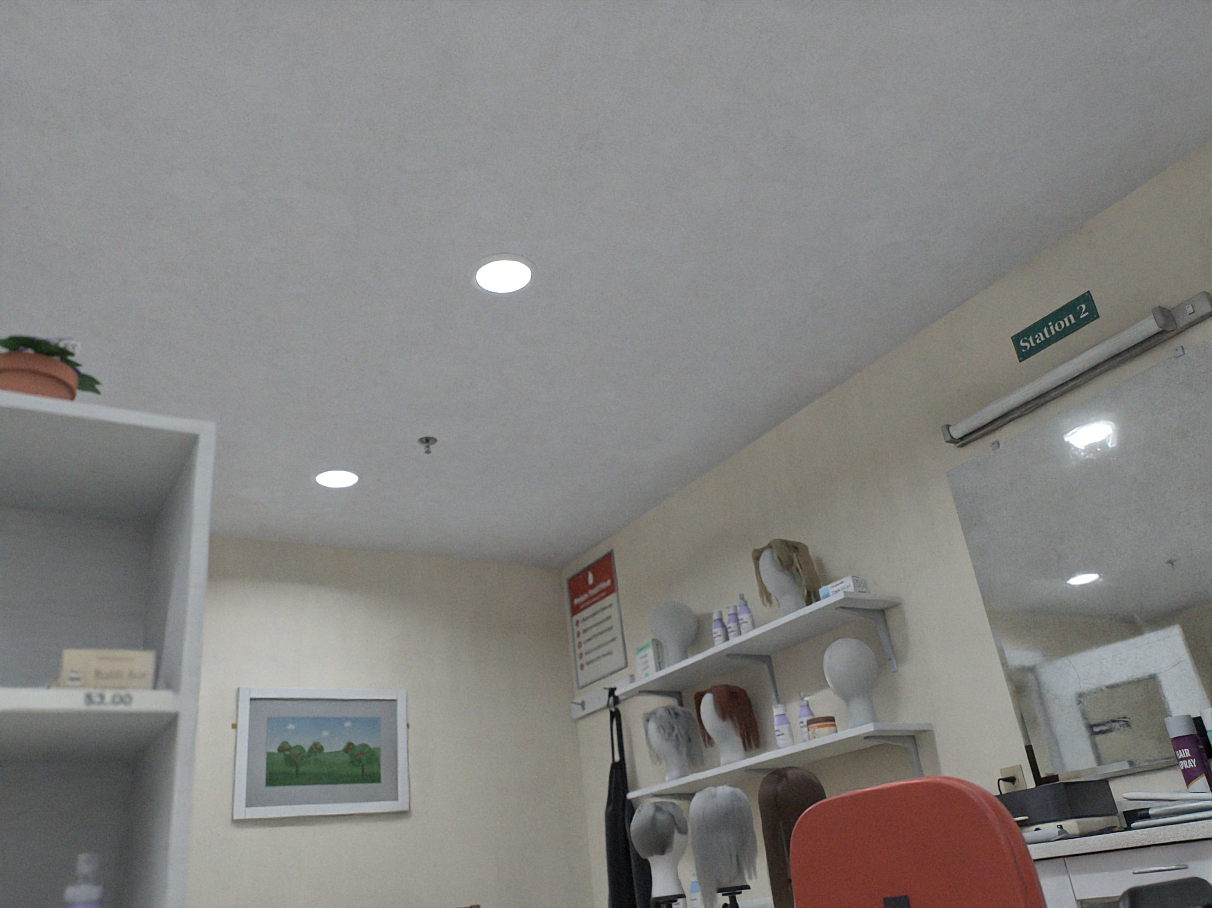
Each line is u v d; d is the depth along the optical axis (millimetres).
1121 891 2008
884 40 2080
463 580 4629
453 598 4560
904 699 3052
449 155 2244
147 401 3067
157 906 990
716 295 2884
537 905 4160
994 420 2884
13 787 1174
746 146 2326
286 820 3768
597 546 4705
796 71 2131
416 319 2824
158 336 2759
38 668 1241
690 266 2739
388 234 2471
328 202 2341
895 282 2928
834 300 2980
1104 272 2688
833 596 3016
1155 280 2564
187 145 2129
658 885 3078
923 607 3041
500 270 2651
